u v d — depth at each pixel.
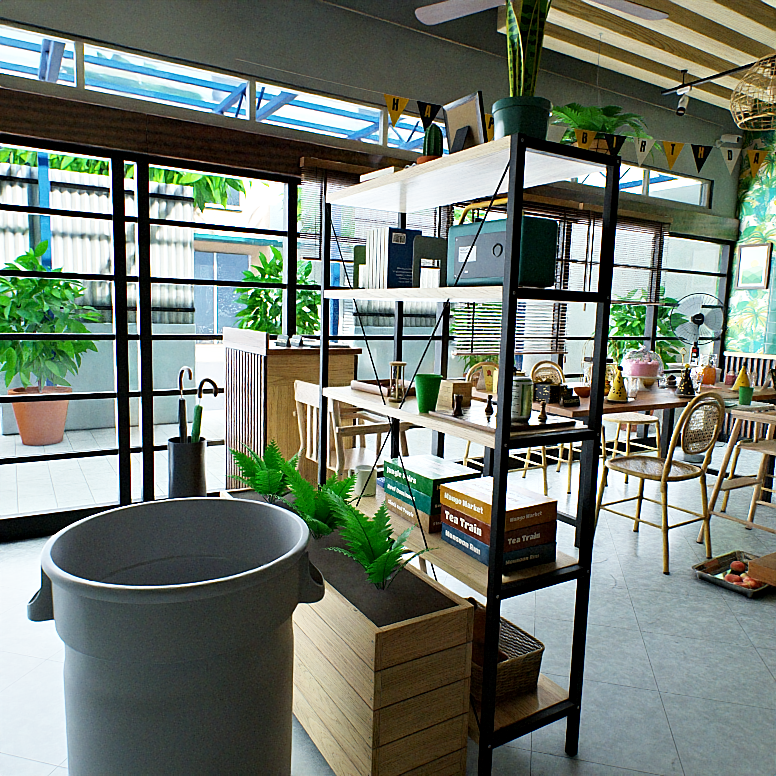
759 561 1.198
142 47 3.155
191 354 6.274
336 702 1.564
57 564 1.312
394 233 1.998
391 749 1.441
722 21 3.705
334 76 3.705
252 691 1.248
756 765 1.705
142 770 1.175
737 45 4.087
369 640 1.401
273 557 1.577
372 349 7.362
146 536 1.573
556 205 4.610
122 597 1.100
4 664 2.067
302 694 1.760
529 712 1.650
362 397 2.040
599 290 1.570
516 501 1.647
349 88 3.764
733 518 3.231
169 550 1.608
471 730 1.579
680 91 4.473
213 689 1.194
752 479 3.522
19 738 1.722
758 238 5.810
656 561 3.108
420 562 2.706
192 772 1.194
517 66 1.539
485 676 1.520
